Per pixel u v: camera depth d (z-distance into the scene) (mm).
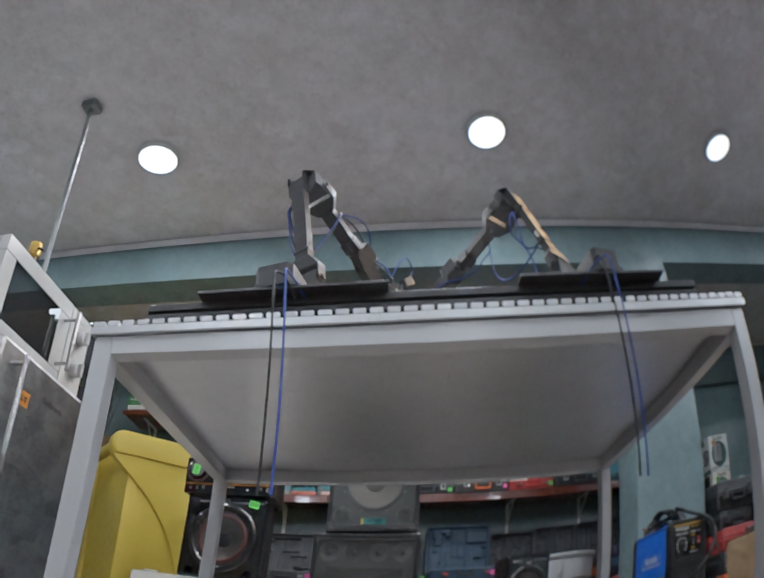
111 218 3640
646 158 1756
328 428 1428
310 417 1382
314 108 2475
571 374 899
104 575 3016
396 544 1955
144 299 3857
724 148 1279
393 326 918
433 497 3196
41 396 1255
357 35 2027
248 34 2203
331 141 2630
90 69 2591
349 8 1919
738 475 1883
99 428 1123
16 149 3220
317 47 2156
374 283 946
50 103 2846
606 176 2026
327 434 1469
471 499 3048
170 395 1428
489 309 825
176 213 3458
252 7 2069
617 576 1728
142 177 3232
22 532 1165
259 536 2274
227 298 1106
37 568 1208
